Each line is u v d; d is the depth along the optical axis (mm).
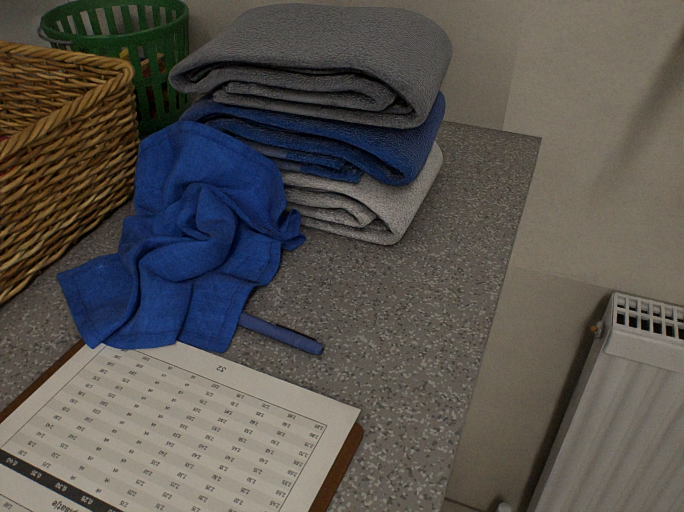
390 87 476
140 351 438
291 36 517
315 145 521
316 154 525
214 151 536
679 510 867
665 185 696
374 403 408
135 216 560
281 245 529
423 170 584
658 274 766
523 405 1000
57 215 503
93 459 368
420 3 678
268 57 483
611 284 801
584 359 893
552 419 994
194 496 349
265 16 559
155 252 470
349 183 529
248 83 508
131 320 451
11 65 605
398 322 469
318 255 535
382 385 420
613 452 843
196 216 505
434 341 453
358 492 356
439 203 602
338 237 556
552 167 735
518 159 673
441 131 726
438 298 491
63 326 464
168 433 383
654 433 794
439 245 547
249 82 509
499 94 706
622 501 905
